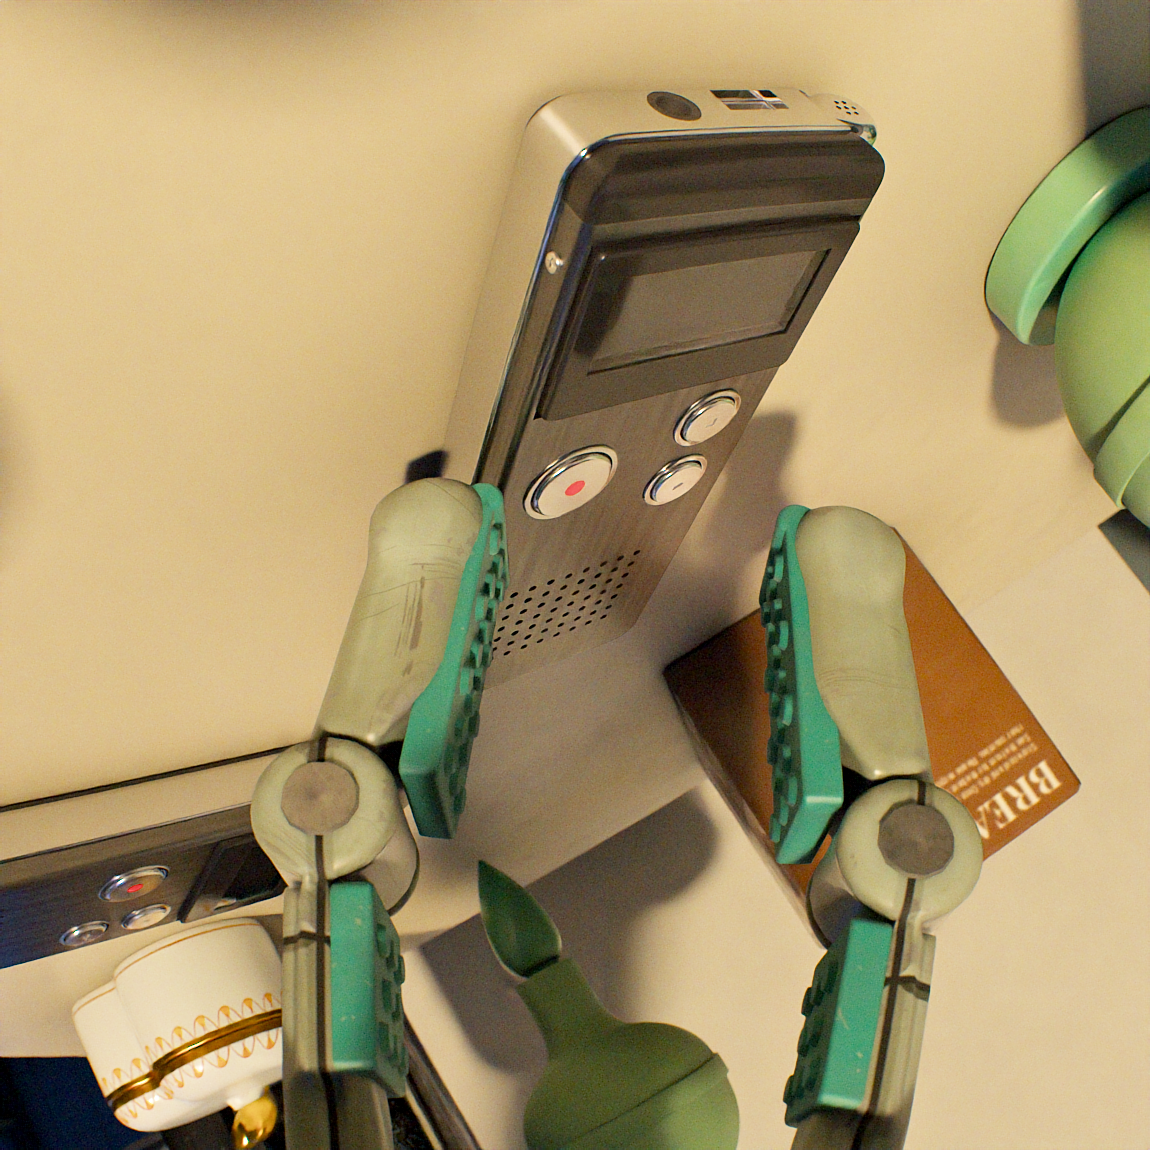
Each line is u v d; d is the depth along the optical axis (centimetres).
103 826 13.8
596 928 47.7
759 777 22.7
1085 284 14.1
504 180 9.0
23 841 13.0
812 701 9.1
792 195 9.2
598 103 8.2
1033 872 46.3
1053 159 13.6
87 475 9.2
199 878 15.9
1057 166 13.8
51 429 8.5
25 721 11.9
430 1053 46.1
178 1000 21.0
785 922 46.9
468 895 34.2
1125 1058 42.2
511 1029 46.2
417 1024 46.7
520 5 7.4
